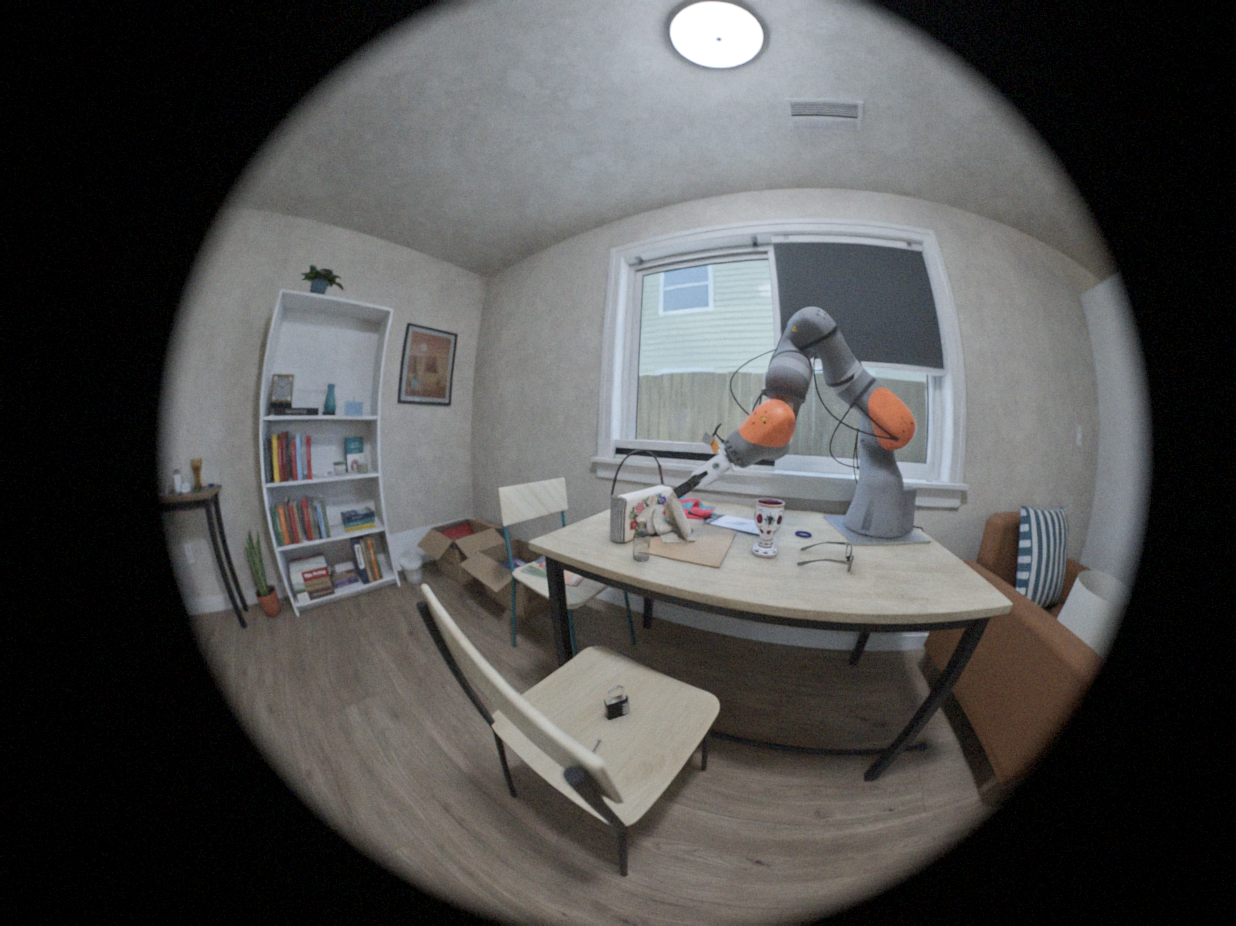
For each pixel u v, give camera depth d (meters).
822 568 0.568
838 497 1.057
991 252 0.544
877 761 0.332
